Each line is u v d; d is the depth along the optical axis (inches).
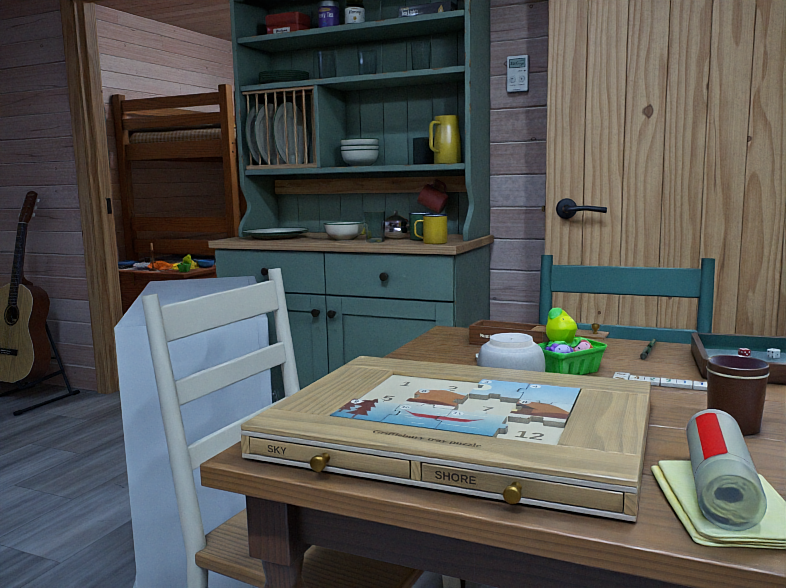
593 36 81.87
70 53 129.06
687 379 45.15
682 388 43.29
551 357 45.72
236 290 52.87
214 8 203.05
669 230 83.87
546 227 86.67
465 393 37.27
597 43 81.91
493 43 96.95
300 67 109.64
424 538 31.38
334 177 110.31
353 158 100.58
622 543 25.30
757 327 83.77
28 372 130.23
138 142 203.27
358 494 29.75
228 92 184.78
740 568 23.63
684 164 82.28
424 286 88.92
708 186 82.17
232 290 52.50
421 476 29.98
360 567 44.53
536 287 100.04
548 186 85.78
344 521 33.08
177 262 205.49
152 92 216.55
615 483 26.56
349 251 92.08
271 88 102.39
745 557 24.21
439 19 90.69
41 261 142.36
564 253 86.78
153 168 218.78
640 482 29.46
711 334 51.63
